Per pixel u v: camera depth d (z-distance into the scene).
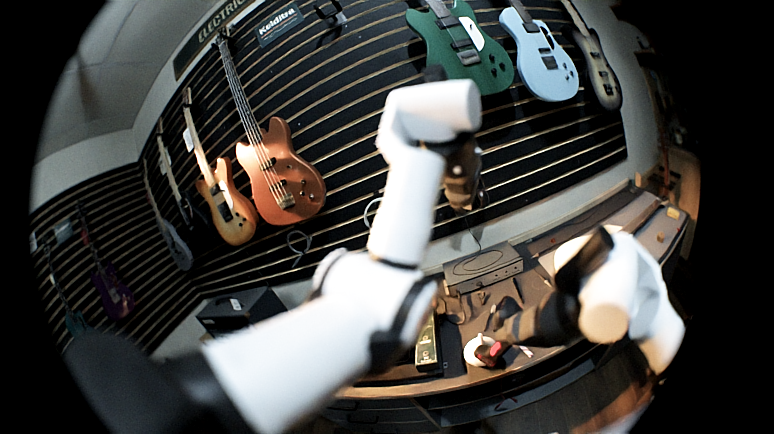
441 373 0.474
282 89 0.804
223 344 0.108
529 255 0.742
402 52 0.669
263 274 1.193
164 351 0.906
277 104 0.819
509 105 0.676
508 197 0.815
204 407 0.056
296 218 0.863
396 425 0.676
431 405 0.636
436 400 0.650
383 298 0.197
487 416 0.631
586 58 0.369
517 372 0.405
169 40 0.610
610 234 0.117
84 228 0.468
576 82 0.443
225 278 1.309
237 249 1.182
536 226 0.835
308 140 0.861
